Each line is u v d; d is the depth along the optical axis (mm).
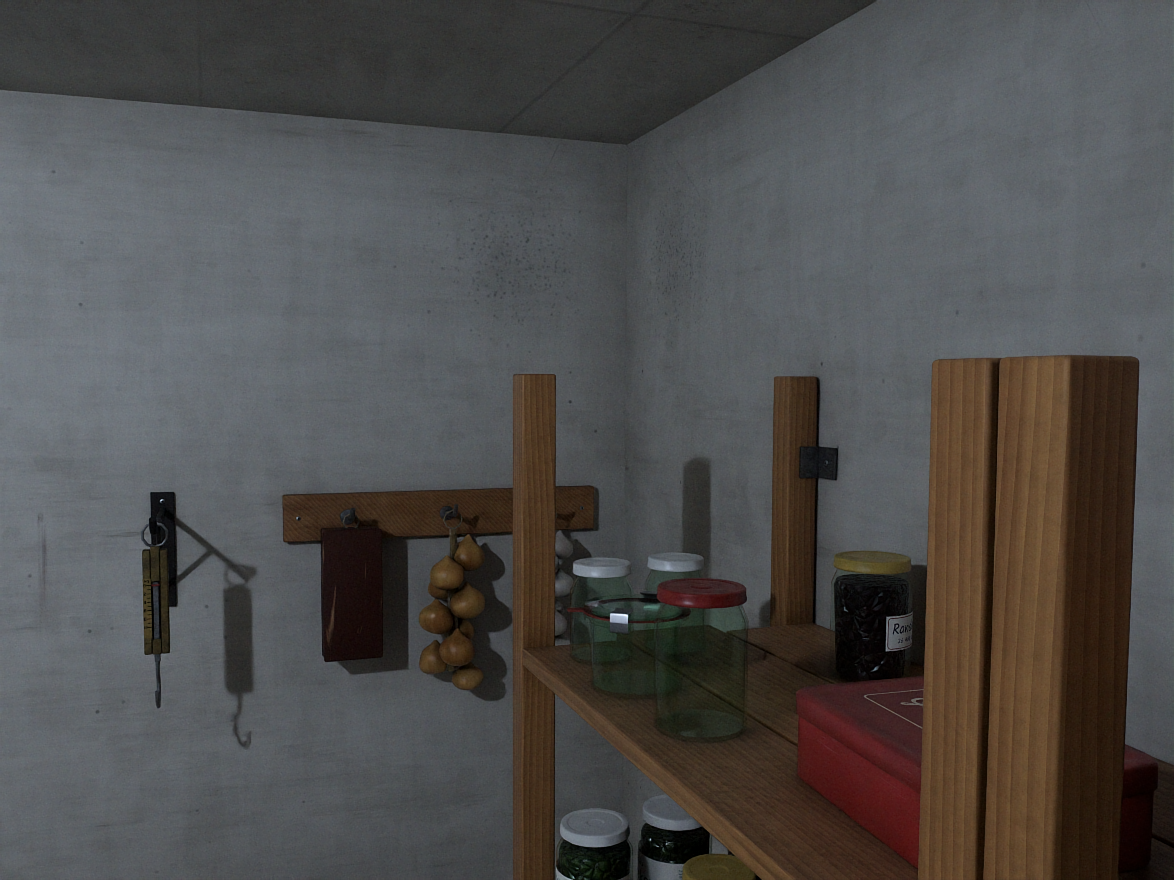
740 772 811
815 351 1331
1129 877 634
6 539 1600
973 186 1048
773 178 1423
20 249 1584
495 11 1237
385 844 1836
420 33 1315
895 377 1175
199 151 1665
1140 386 861
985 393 471
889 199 1179
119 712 1671
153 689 1687
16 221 1580
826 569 1314
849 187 1253
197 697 1712
